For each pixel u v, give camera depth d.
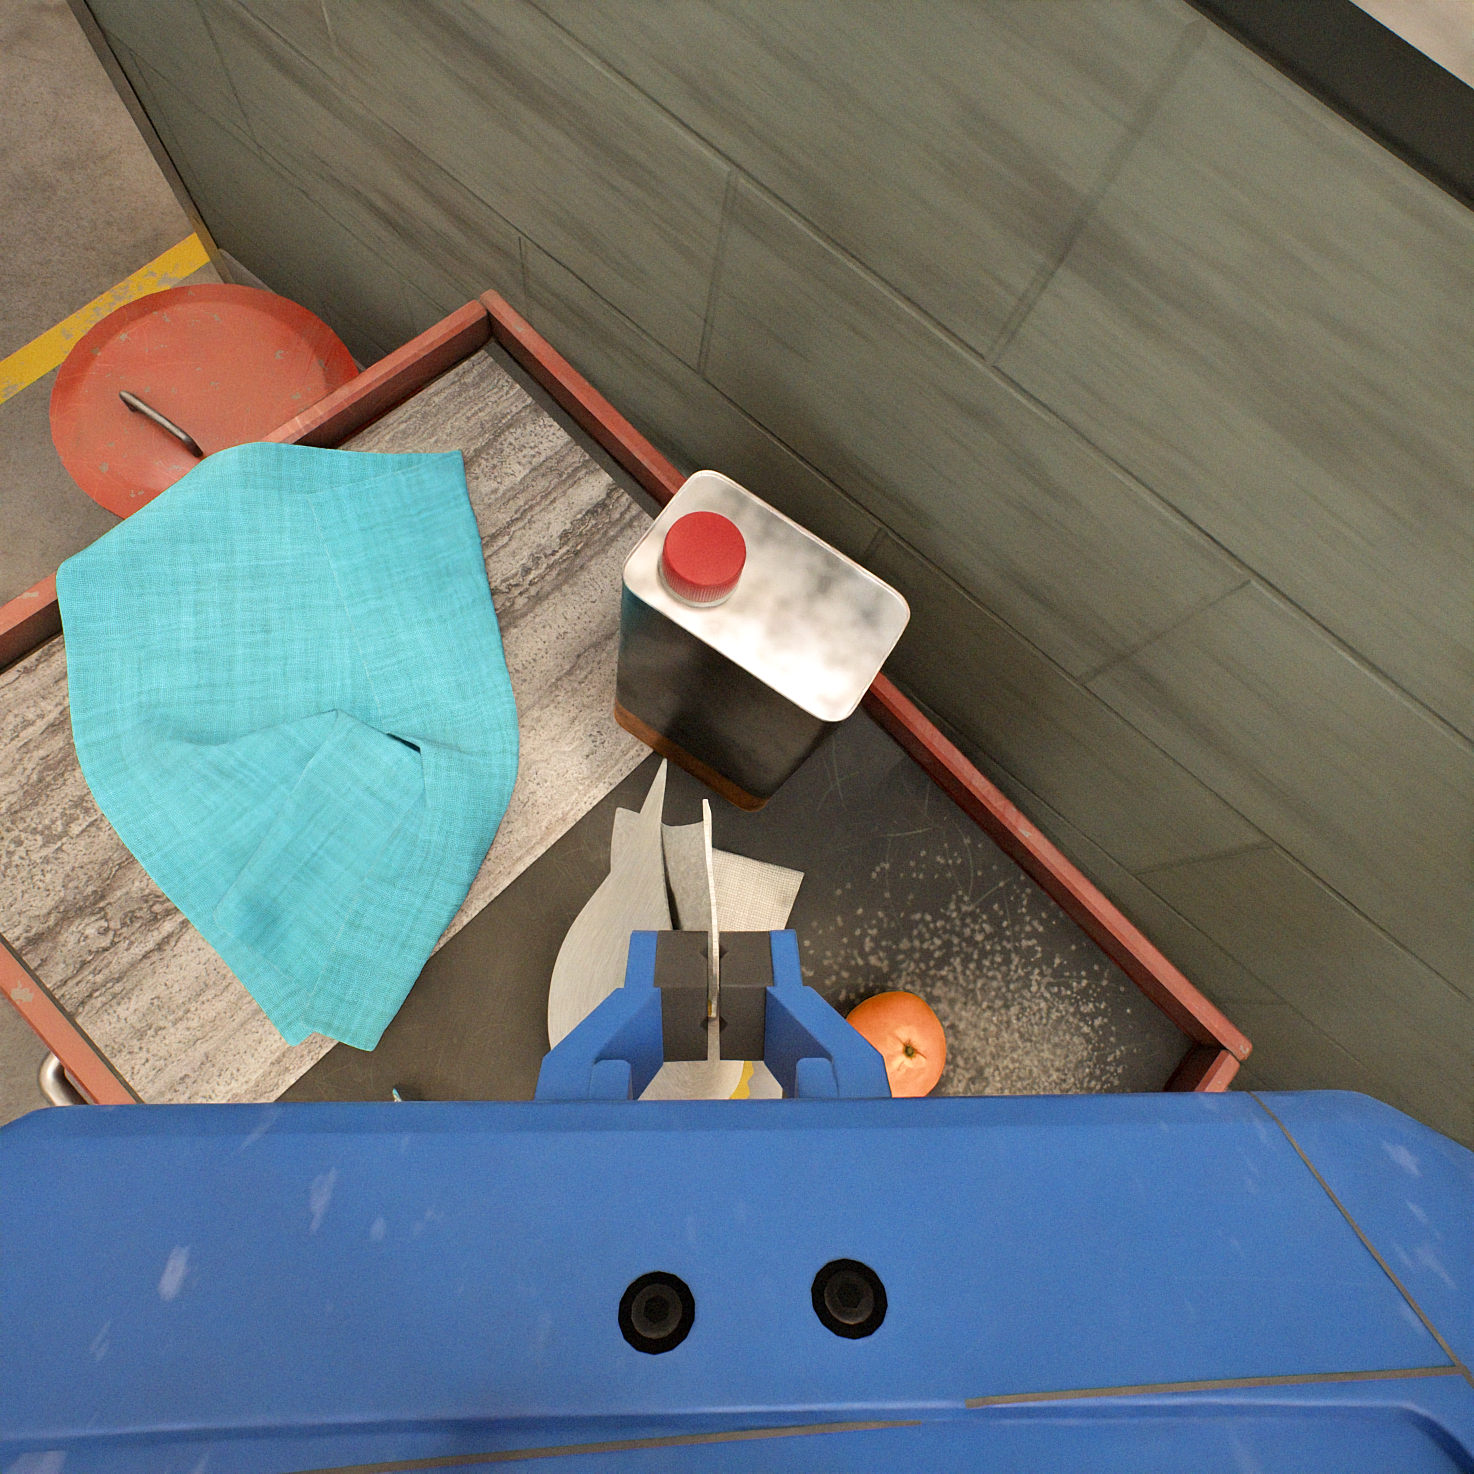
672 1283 0.095
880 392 0.678
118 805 0.467
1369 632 0.552
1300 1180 0.107
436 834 0.472
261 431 0.980
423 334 0.550
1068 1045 0.514
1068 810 0.976
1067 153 0.456
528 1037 0.470
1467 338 0.404
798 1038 0.143
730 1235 0.100
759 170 0.594
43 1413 0.084
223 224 1.323
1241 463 0.523
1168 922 1.018
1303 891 0.802
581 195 0.733
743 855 0.516
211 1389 0.086
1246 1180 0.107
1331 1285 0.096
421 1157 0.109
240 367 0.996
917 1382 0.087
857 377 0.683
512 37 0.651
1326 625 0.569
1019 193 0.488
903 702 0.531
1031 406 0.594
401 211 0.947
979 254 0.533
